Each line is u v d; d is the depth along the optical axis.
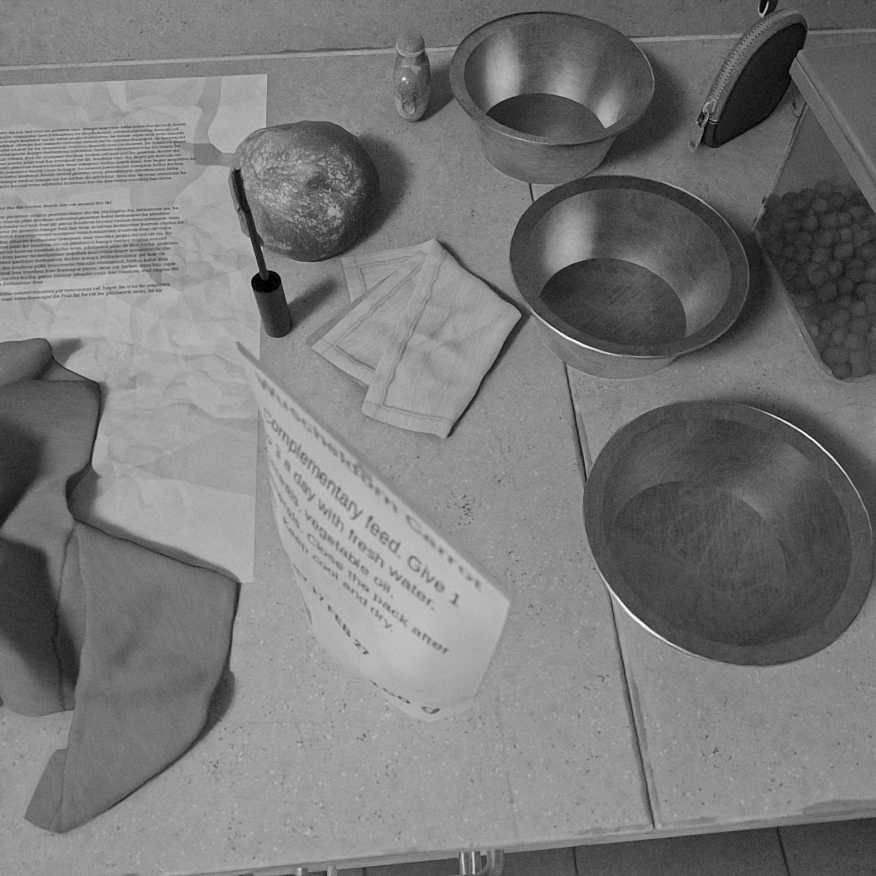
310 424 0.280
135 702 0.395
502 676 0.414
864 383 0.504
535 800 0.386
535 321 0.525
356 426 0.485
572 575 0.441
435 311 0.522
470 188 0.582
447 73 0.643
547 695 0.410
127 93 0.627
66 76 0.636
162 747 0.384
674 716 0.405
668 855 1.179
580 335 0.454
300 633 0.423
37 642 0.404
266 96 0.627
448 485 0.466
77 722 0.392
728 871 1.169
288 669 0.414
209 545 0.446
